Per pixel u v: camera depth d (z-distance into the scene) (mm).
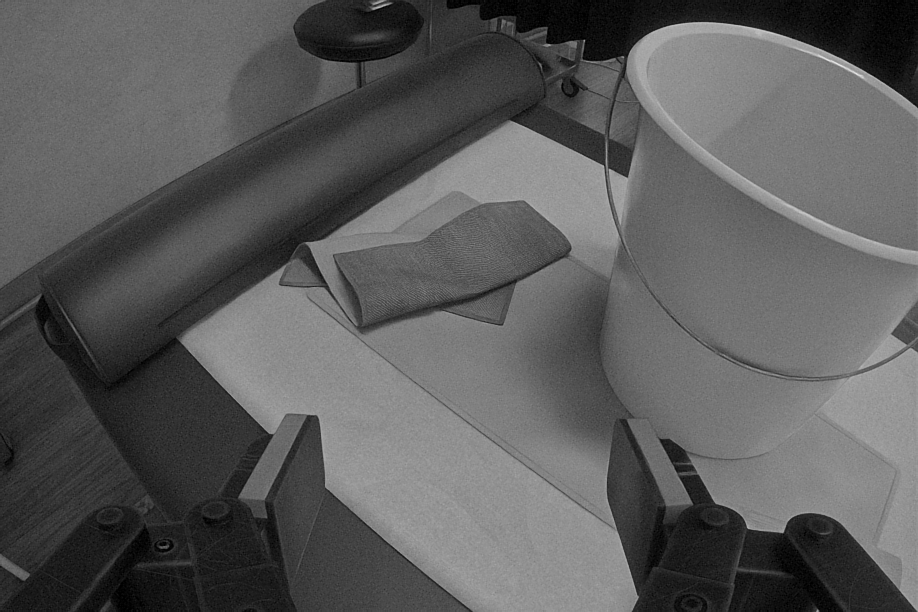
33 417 1228
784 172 509
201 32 1481
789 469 462
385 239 612
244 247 555
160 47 1409
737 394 397
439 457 469
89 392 504
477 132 749
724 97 478
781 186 518
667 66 429
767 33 441
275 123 1874
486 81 751
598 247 639
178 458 455
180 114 1579
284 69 1778
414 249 613
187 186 563
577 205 685
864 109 426
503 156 743
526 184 706
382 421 488
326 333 547
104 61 1302
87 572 75
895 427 490
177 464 452
